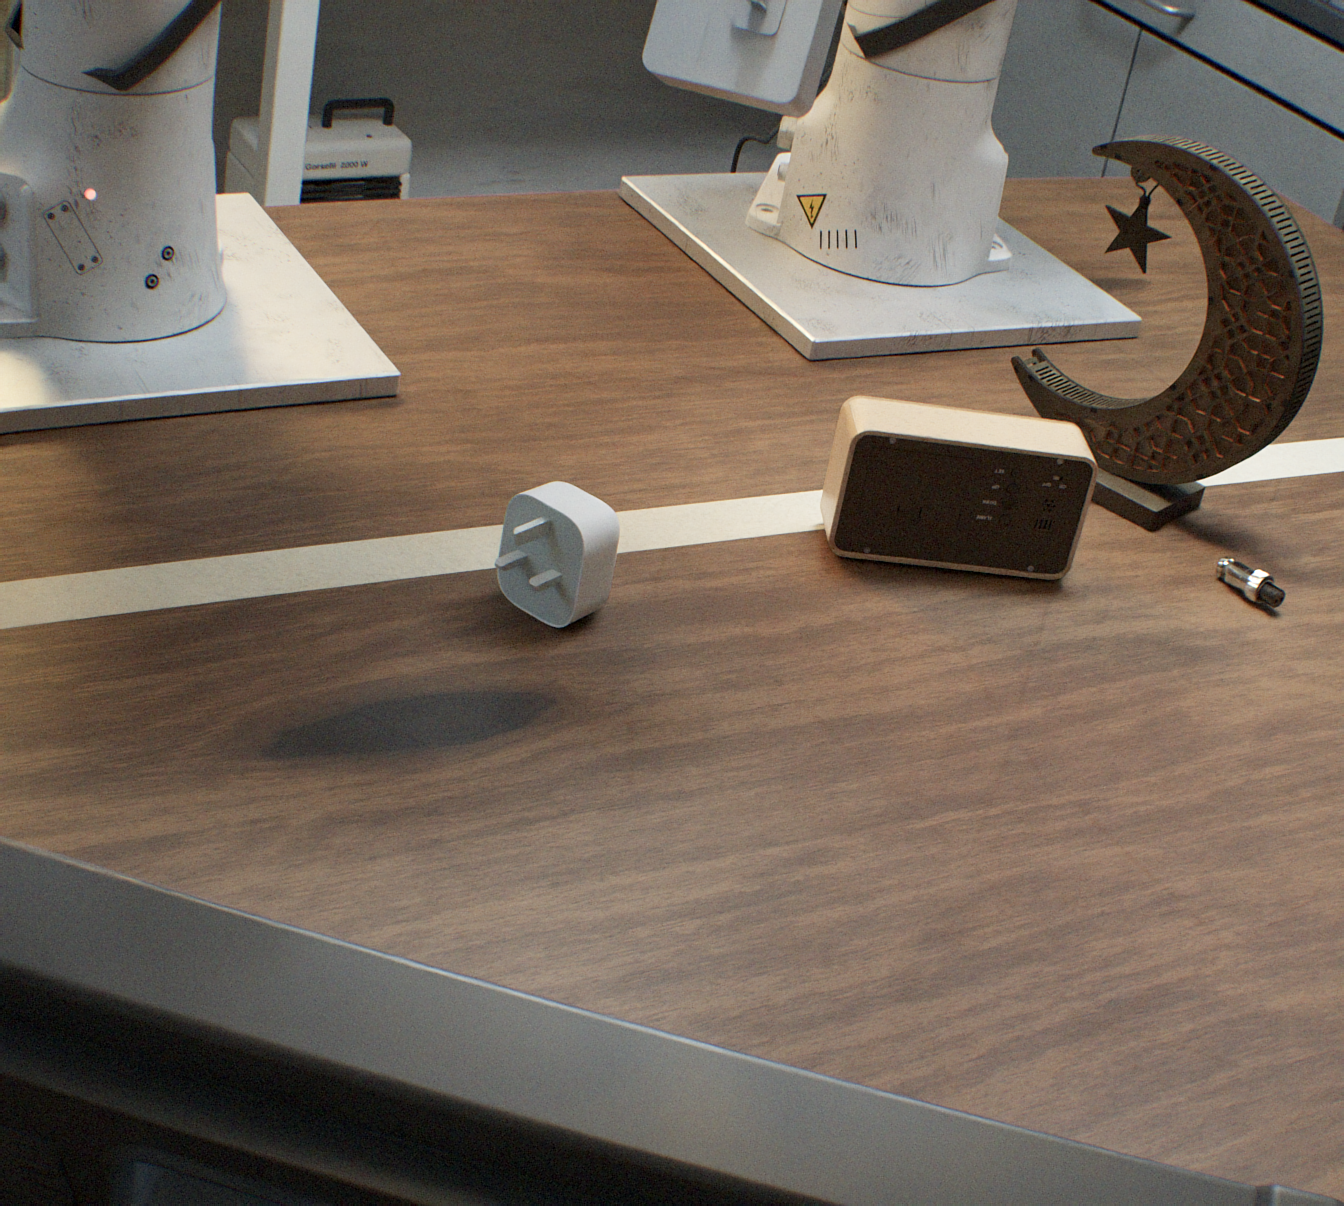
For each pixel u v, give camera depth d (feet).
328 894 2.907
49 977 1.413
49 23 3.731
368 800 3.093
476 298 4.569
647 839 3.142
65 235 3.889
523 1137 1.397
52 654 3.236
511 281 4.674
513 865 3.035
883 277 4.902
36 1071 1.441
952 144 4.812
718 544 3.889
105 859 2.874
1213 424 4.158
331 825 3.030
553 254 4.837
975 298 4.937
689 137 10.151
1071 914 3.180
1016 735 3.552
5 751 3.021
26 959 1.418
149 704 3.180
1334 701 3.837
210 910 1.460
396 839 3.032
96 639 3.290
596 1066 1.423
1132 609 3.975
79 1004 1.416
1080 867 3.282
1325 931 3.259
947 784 3.399
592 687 3.439
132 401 3.844
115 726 3.120
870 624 3.757
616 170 10.040
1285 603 4.109
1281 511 4.440
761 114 10.292
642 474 4.053
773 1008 2.889
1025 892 3.204
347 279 4.535
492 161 9.666
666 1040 1.442
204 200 4.052
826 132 4.862
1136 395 4.787
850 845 3.221
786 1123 1.414
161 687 3.221
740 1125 1.409
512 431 4.101
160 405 3.878
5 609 3.308
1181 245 5.665
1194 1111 2.868
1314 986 3.141
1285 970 3.161
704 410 4.323
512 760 3.239
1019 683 3.688
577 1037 1.435
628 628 3.602
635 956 2.924
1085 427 4.333
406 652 3.422
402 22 9.055
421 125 9.377
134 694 3.193
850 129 4.821
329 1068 1.401
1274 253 3.951
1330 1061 3.005
